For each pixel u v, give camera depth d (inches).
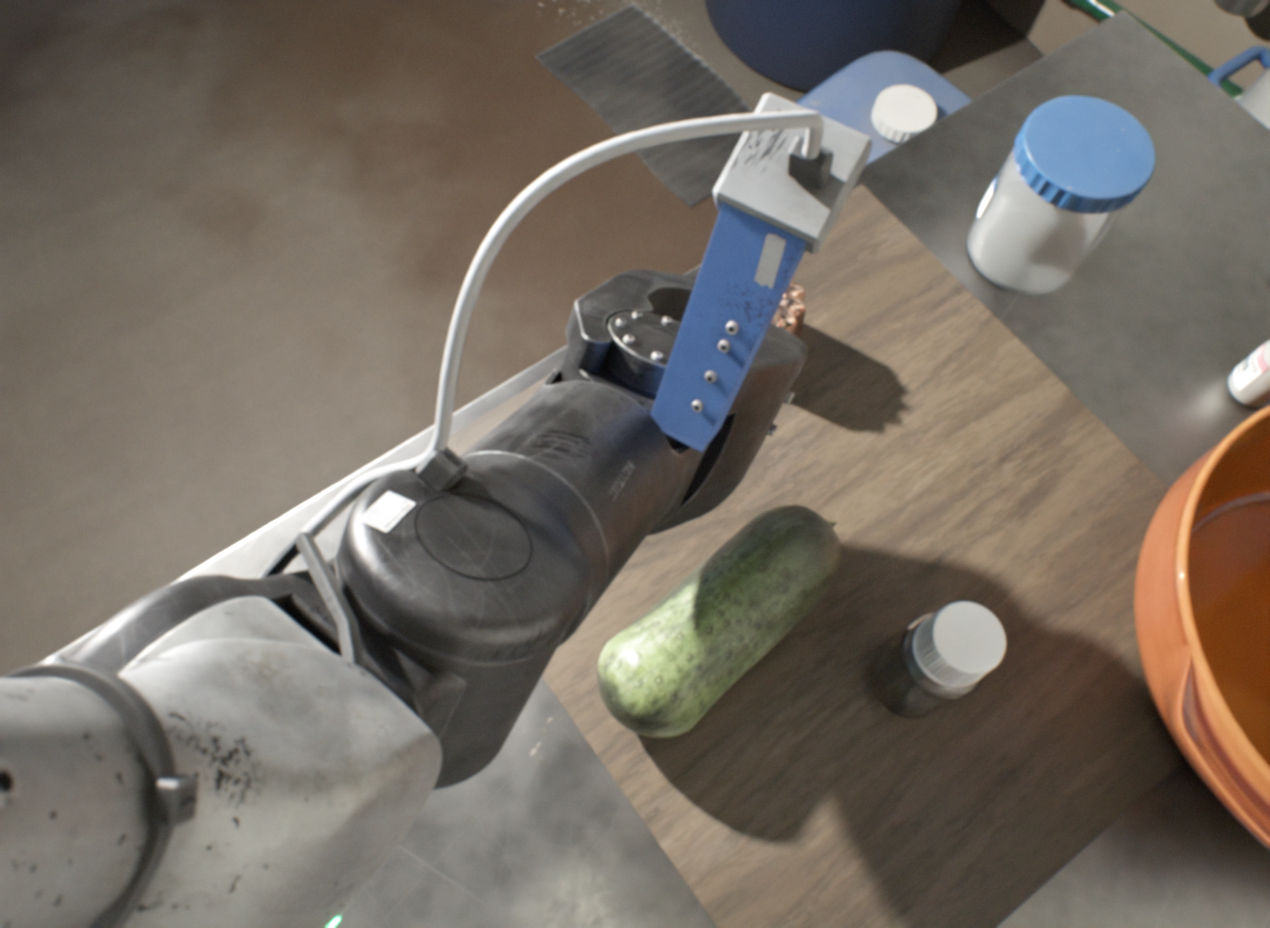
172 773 6.53
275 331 63.30
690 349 13.75
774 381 16.61
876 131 54.07
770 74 70.86
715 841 19.39
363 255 65.74
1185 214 25.74
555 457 12.67
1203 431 23.27
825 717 20.39
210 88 71.00
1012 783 19.96
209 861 7.10
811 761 20.03
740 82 72.45
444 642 9.90
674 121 70.45
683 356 13.85
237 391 61.56
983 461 22.75
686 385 14.06
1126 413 23.41
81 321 63.24
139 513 58.27
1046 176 21.32
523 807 19.61
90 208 66.67
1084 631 21.24
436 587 9.98
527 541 10.95
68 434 60.14
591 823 19.53
